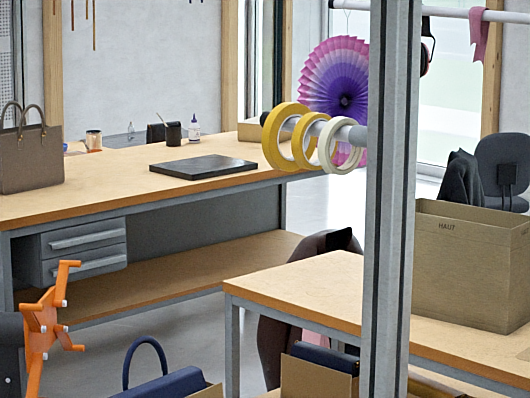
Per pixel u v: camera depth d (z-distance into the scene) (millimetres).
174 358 5378
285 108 1945
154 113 8970
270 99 10106
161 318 5939
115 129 8726
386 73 1762
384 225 1821
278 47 9878
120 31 8573
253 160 5420
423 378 2740
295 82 10027
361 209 8366
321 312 2651
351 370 2840
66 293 5344
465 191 5328
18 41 5170
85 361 5316
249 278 2906
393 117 1768
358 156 1920
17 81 5213
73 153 6250
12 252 4567
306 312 2684
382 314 1858
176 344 5564
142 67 8793
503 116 8736
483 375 2339
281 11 9792
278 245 6226
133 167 5232
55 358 5344
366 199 1839
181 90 9120
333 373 2851
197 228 6132
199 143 5849
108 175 5054
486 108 8723
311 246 3903
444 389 2672
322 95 3273
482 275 2516
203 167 5093
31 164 4724
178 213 6015
